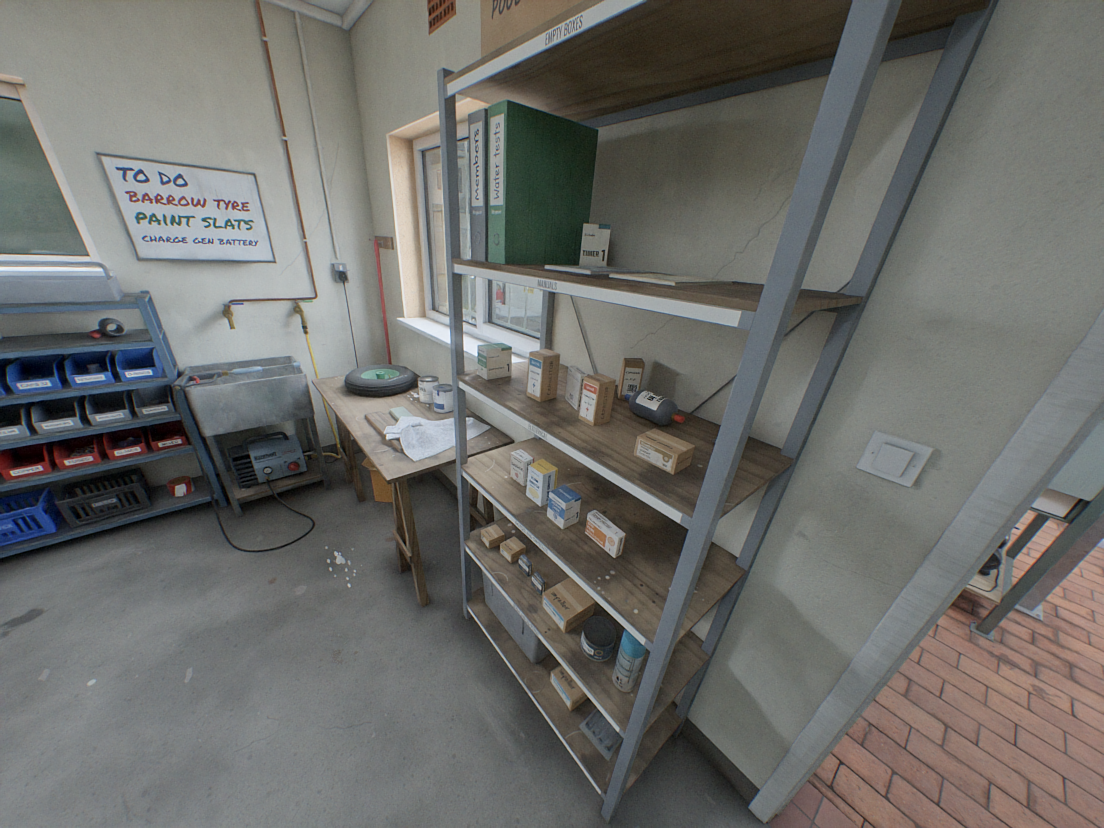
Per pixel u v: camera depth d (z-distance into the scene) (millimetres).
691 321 963
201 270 2068
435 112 1619
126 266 1893
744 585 1030
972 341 607
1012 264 558
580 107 959
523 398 1052
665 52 668
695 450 833
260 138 2015
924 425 674
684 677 1078
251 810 1126
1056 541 1574
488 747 1300
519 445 1509
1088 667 1699
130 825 1084
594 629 1125
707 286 666
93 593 1740
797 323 782
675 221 931
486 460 1392
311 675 1476
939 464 672
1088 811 1239
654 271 1008
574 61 722
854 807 1214
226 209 2028
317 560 1990
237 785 1174
